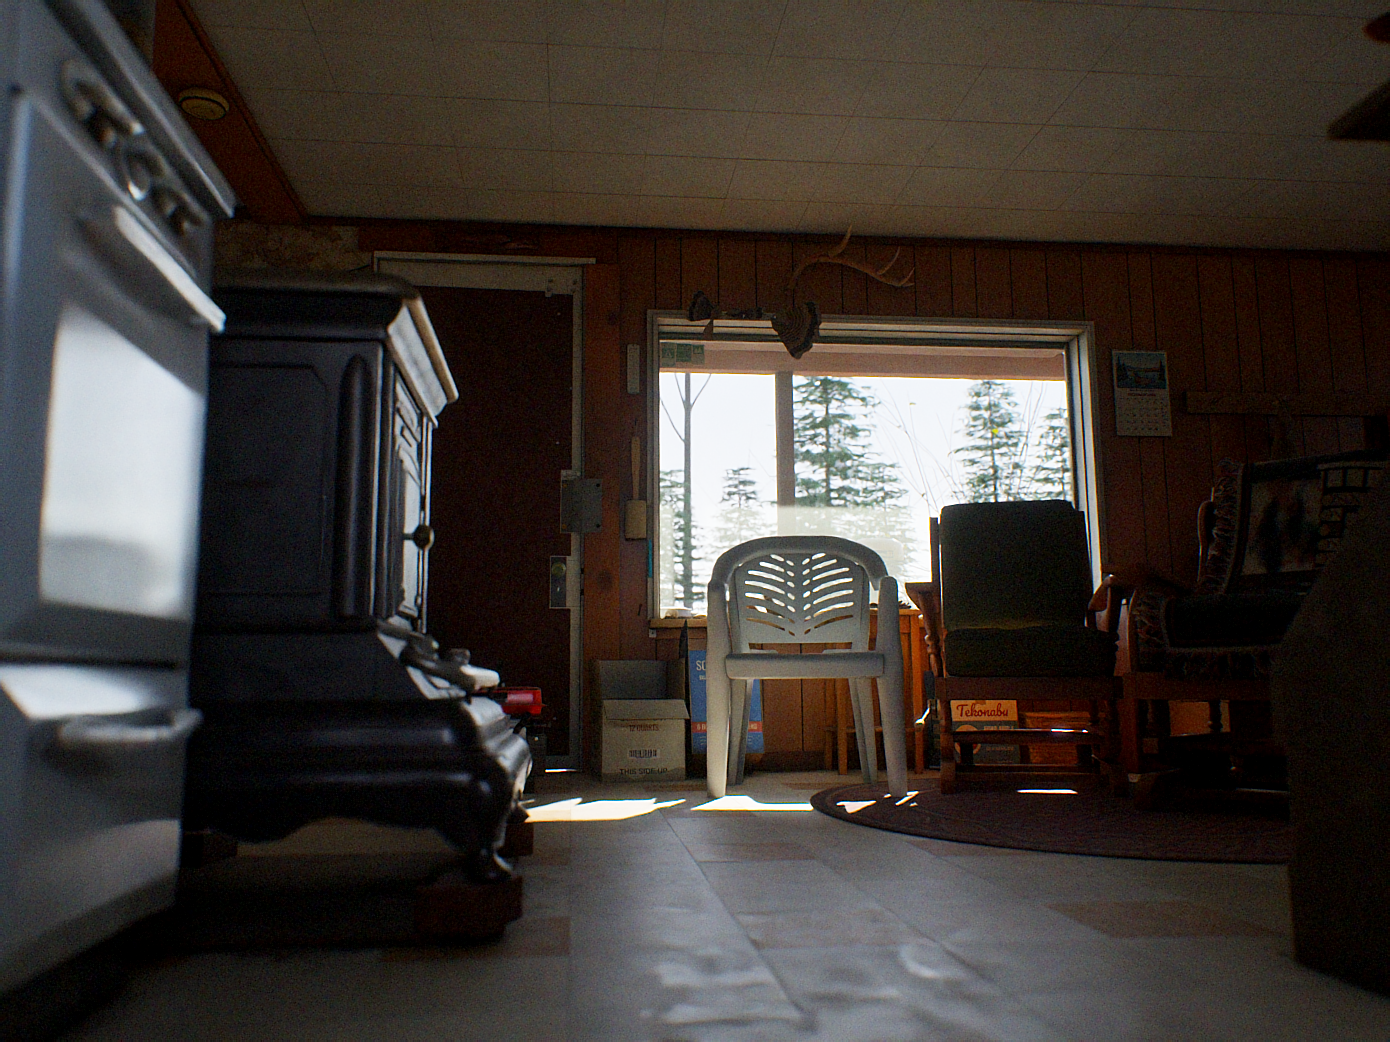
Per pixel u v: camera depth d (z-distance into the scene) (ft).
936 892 5.707
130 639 3.445
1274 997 3.797
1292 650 4.270
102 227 3.224
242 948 4.541
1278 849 7.040
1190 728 12.472
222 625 4.903
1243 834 7.734
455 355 14.244
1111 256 15.400
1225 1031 3.430
